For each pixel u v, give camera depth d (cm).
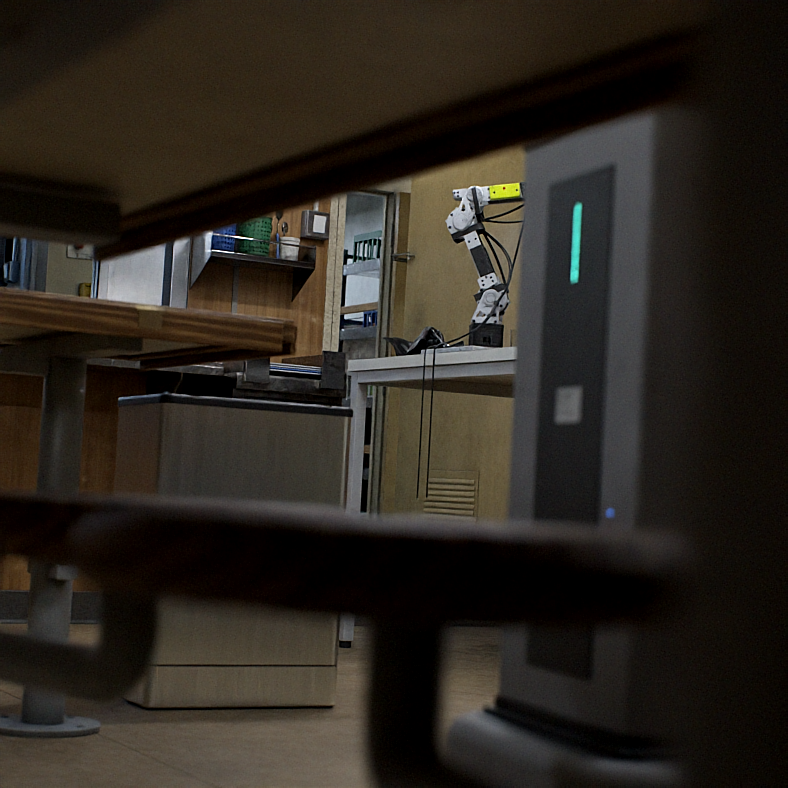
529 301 163.2
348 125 115.8
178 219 154.7
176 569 61.7
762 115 25.1
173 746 285.2
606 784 135.8
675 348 143.0
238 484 337.2
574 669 148.7
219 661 334.4
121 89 108.8
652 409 142.0
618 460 144.4
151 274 587.2
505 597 59.1
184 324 270.5
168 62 101.1
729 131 25.8
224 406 335.9
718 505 25.4
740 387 25.0
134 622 101.1
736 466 25.0
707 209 26.3
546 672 154.2
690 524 26.2
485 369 426.6
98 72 104.5
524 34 90.8
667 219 143.2
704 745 25.2
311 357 528.9
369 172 122.7
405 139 114.8
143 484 338.1
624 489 143.0
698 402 26.1
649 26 88.0
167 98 110.6
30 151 131.4
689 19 86.3
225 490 335.9
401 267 817.9
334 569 59.0
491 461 620.5
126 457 349.9
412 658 71.8
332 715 335.1
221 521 62.9
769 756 24.1
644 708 140.7
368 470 907.4
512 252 618.8
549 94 99.8
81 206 145.4
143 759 270.3
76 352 286.8
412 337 678.5
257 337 277.1
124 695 102.6
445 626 67.0
